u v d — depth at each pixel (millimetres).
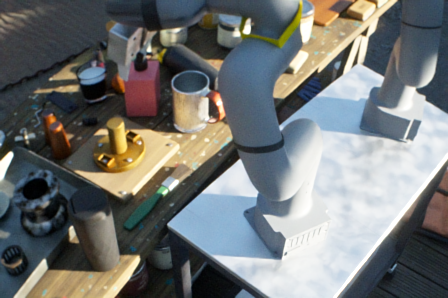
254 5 650
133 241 1066
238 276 1046
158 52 1315
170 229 1081
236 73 662
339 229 1128
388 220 1159
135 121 1224
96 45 1359
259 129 726
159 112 1248
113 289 1020
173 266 1217
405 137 1282
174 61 1264
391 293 2046
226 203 1117
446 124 1348
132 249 1057
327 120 1281
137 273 1489
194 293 1920
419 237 2190
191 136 1222
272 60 681
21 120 1186
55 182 994
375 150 1256
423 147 1288
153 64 1151
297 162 835
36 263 1004
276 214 1027
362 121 1292
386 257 1847
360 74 1394
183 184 1151
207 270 1972
